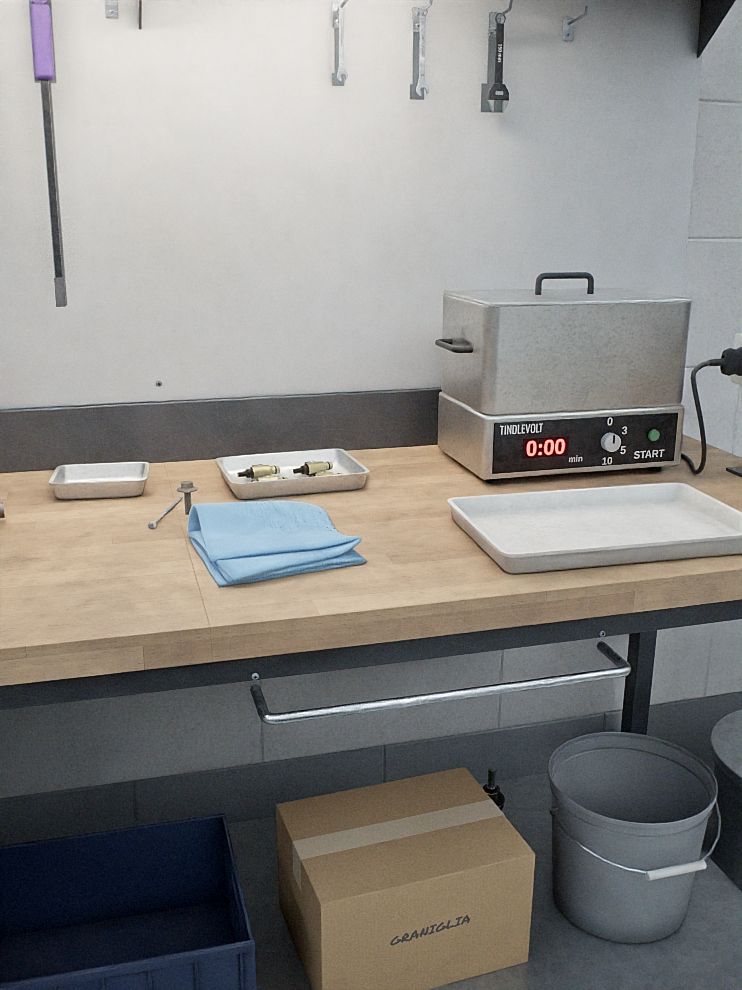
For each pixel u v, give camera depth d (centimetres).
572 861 153.1
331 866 140.3
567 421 147.8
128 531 127.6
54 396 154.0
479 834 147.6
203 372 159.3
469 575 113.1
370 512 135.8
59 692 101.5
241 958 129.4
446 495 143.8
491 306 140.2
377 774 201.1
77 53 141.2
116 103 144.5
